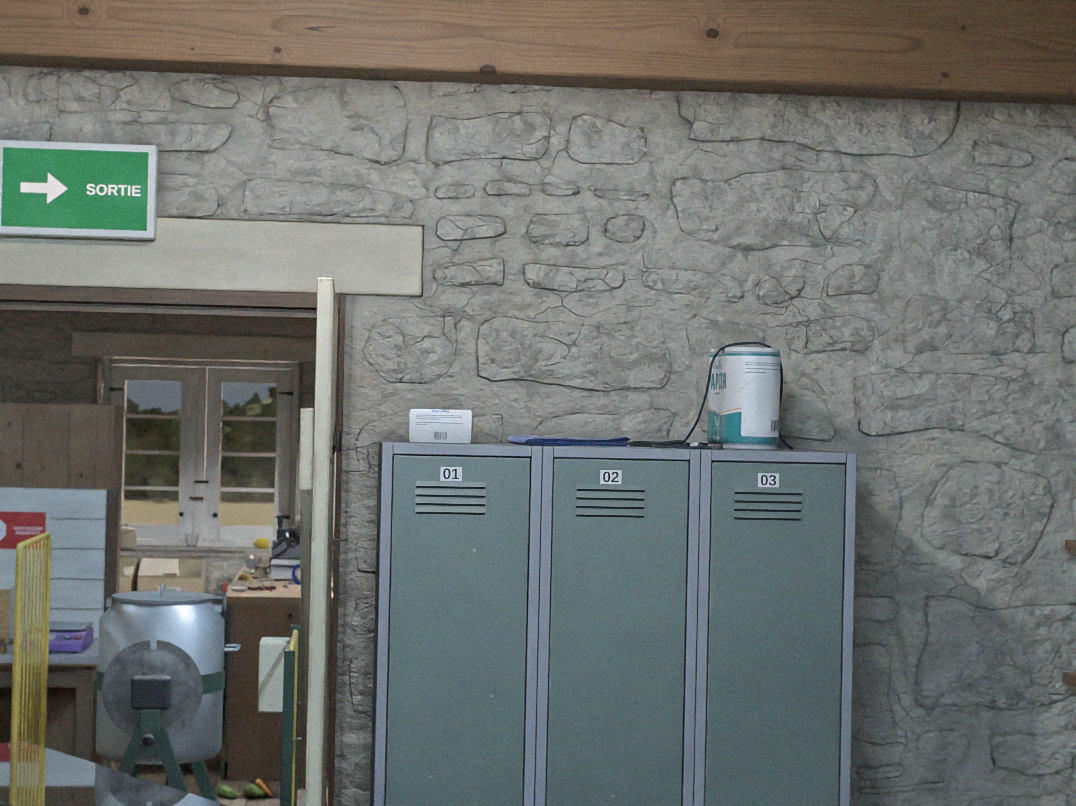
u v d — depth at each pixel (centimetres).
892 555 434.5
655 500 383.3
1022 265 437.8
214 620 654.1
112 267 419.3
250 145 423.2
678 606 383.6
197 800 514.1
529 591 381.0
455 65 412.9
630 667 382.6
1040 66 423.9
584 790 381.6
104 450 877.1
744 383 395.9
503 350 426.8
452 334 426.1
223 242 421.4
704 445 400.2
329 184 423.9
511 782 380.4
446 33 412.8
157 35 407.5
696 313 431.2
